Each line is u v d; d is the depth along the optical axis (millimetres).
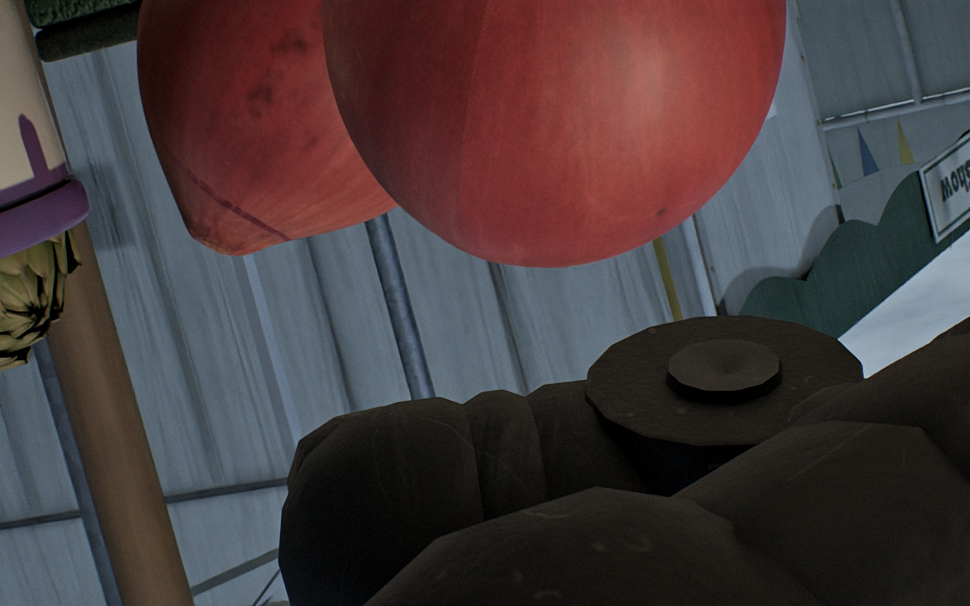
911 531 71
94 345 1514
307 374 6724
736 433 110
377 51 383
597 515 71
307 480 114
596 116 376
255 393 6810
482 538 72
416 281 6500
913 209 7254
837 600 70
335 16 392
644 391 114
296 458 119
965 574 71
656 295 6202
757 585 69
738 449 110
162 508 1541
